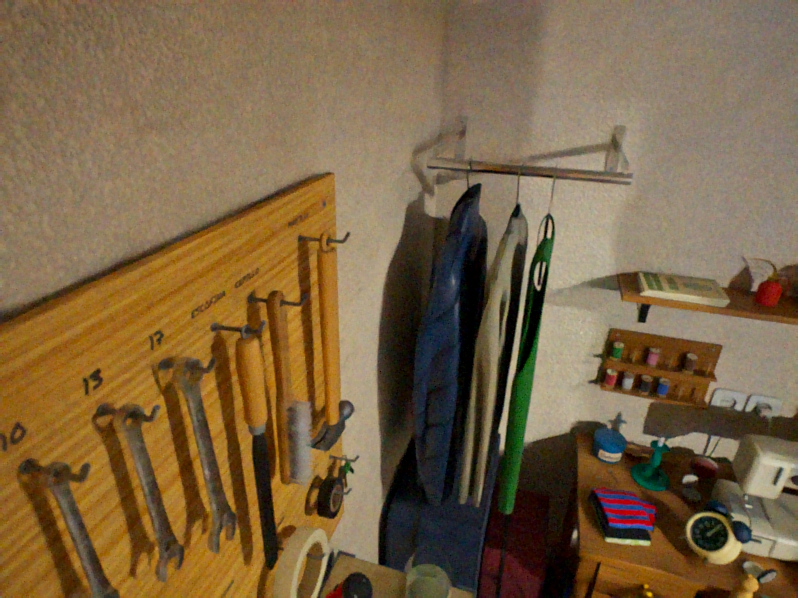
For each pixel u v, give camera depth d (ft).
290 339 2.182
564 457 5.764
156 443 1.468
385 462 4.612
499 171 3.667
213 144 1.660
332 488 2.606
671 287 4.337
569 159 4.470
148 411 1.416
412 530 4.570
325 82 2.351
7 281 1.091
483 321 3.352
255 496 2.097
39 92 1.096
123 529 1.396
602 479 4.923
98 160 1.258
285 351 1.870
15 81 1.047
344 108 2.594
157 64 1.390
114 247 1.343
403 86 3.460
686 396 5.001
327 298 2.151
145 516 1.473
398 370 4.555
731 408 4.941
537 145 4.499
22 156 1.081
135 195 1.384
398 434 4.953
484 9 4.193
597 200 4.542
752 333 4.630
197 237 1.517
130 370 1.328
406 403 5.088
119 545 1.391
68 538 1.225
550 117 4.378
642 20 3.923
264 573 2.295
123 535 1.400
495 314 3.325
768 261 4.113
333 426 2.445
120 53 1.274
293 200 2.022
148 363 1.387
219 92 1.651
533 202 4.709
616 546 4.261
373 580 3.298
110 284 1.224
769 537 4.109
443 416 3.746
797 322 4.021
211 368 1.387
